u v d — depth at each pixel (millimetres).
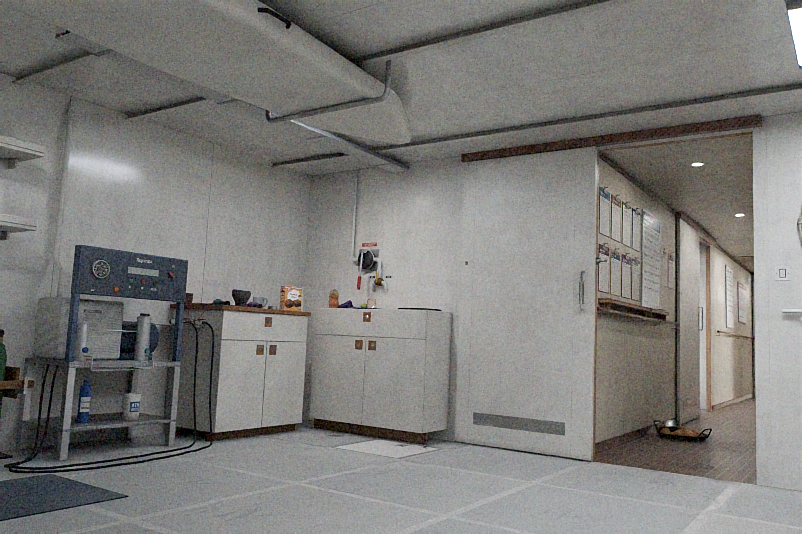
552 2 2652
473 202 4776
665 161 4823
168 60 2911
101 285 3646
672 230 6441
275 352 4637
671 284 6336
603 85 3471
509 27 2802
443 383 4689
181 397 4400
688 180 5333
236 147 4972
